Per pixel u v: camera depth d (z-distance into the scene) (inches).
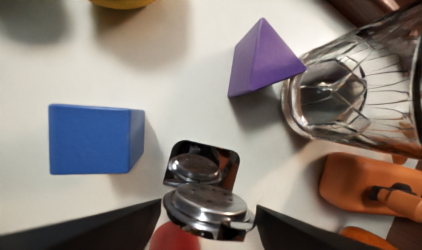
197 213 2.99
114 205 4.50
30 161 3.89
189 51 4.60
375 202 5.29
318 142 6.21
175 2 4.38
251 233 5.82
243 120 5.27
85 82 4.02
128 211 2.47
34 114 3.81
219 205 3.29
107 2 3.16
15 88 3.67
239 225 2.40
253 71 3.51
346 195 5.22
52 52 3.79
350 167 5.27
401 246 7.51
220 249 5.54
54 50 3.79
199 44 4.66
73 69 3.93
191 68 4.67
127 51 4.19
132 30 4.17
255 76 3.53
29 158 3.88
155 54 4.38
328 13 5.72
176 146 4.76
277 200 5.97
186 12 4.48
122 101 4.28
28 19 3.61
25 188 3.92
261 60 3.53
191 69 4.67
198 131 4.91
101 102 4.16
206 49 4.72
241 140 5.33
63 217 4.19
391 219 7.93
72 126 2.73
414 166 7.99
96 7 3.92
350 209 5.24
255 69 3.51
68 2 3.77
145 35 4.27
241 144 5.34
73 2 3.79
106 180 4.38
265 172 5.71
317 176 6.37
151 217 3.08
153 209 3.15
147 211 2.90
